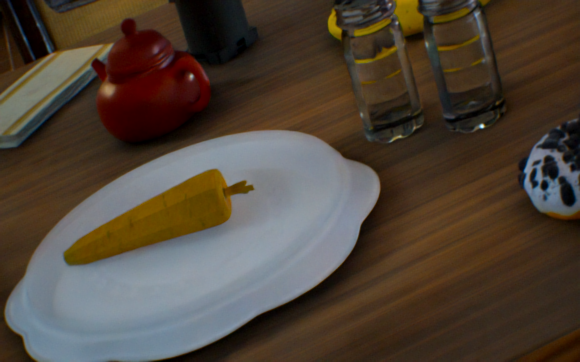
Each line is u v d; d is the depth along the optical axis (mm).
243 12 1268
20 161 1212
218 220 878
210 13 1242
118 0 1911
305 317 817
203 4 1239
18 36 1881
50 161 1186
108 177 1110
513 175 883
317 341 789
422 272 816
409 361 740
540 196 807
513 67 1030
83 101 1295
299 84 1146
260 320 831
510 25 1105
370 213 904
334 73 1141
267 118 1105
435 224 862
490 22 1124
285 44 1243
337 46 1194
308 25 1267
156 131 1131
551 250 788
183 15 1253
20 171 1190
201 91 1113
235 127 1111
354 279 836
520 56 1044
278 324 820
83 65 1356
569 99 951
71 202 1090
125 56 1128
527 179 823
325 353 775
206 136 1115
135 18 1475
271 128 1084
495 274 787
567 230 801
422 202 893
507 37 1085
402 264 832
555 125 924
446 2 923
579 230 797
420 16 1131
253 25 1320
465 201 874
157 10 1473
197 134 1125
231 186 883
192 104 1131
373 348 763
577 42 1031
